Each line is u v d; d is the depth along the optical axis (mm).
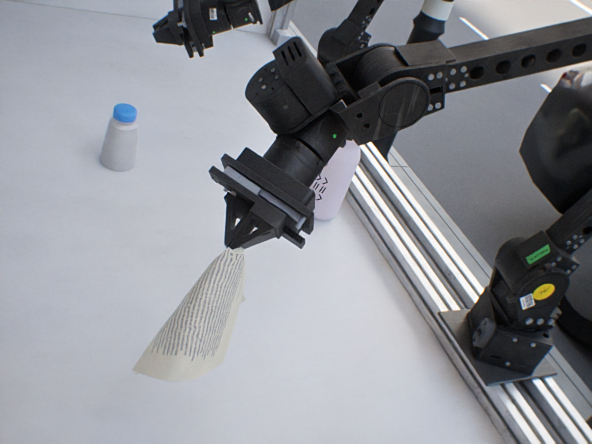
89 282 910
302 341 940
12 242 926
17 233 943
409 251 1128
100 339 840
